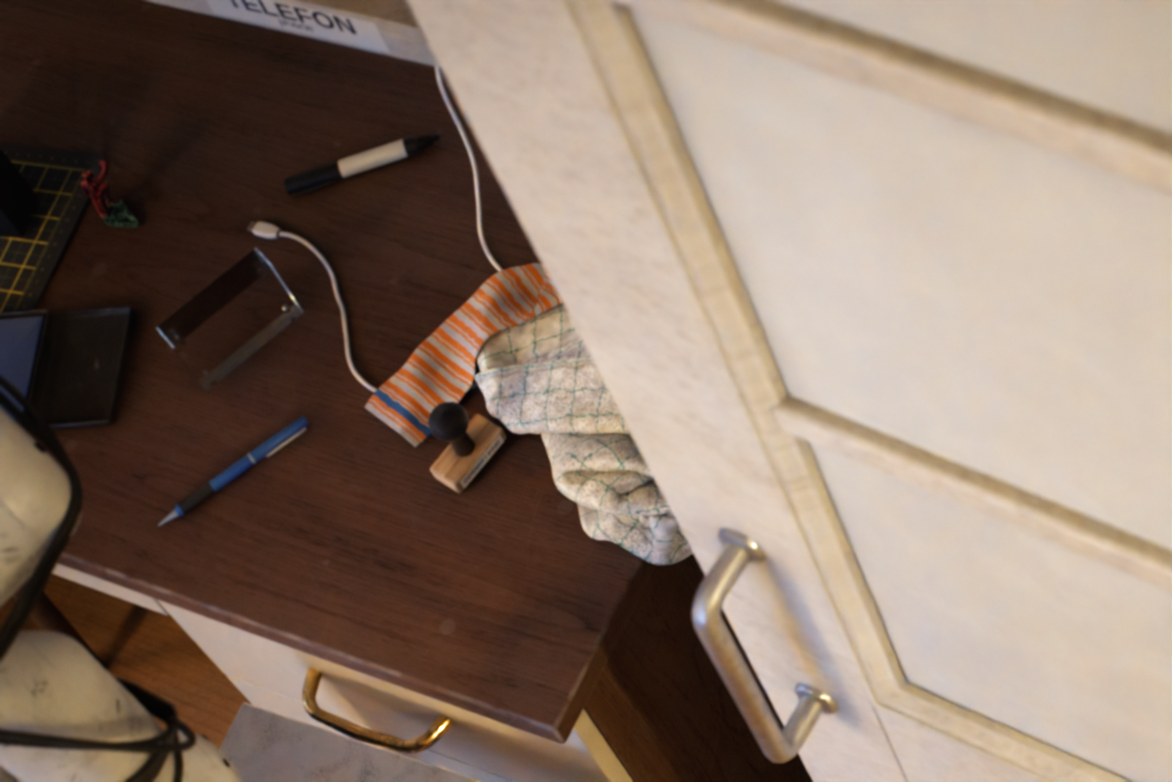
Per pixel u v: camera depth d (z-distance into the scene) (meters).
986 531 1.315
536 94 1.105
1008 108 0.932
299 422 2.036
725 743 2.212
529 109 1.121
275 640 1.988
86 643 2.855
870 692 1.581
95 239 2.176
